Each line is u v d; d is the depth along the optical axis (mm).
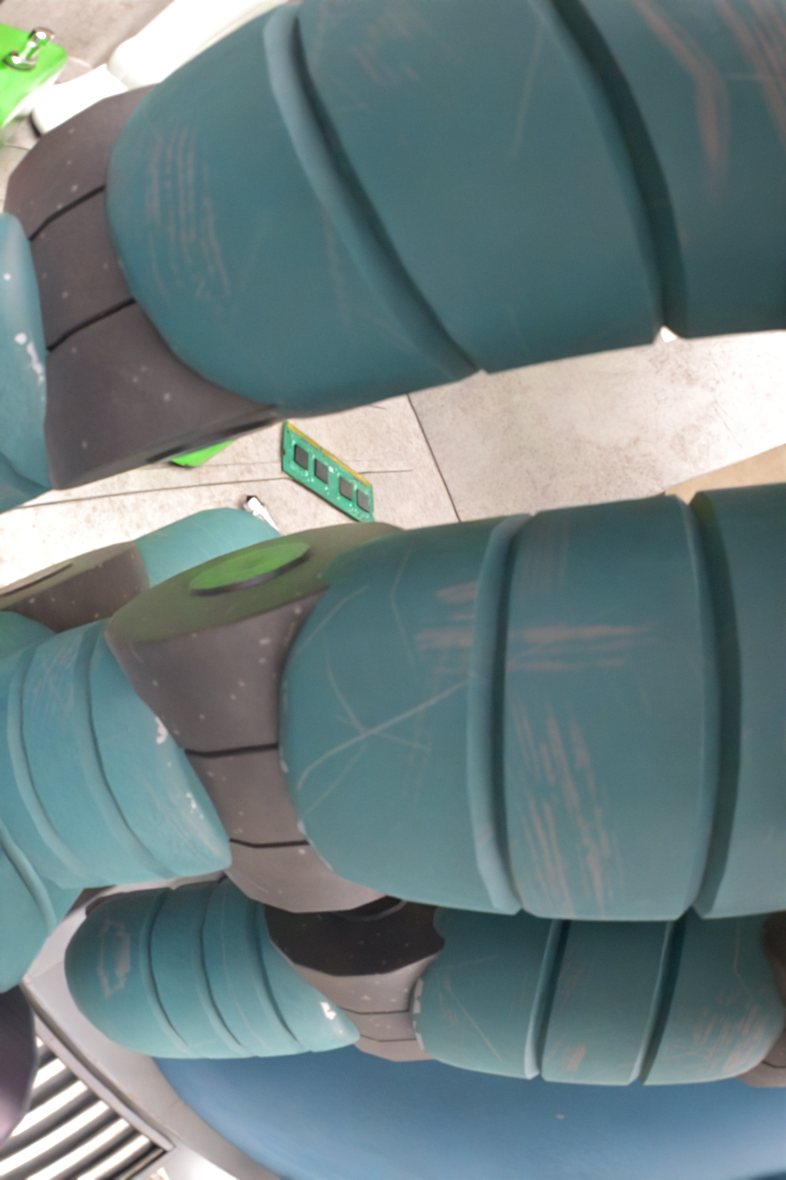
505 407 361
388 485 319
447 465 390
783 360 262
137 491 165
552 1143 60
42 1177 124
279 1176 125
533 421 354
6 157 134
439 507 372
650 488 326
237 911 54
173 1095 130
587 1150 54
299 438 251
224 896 57
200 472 192
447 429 384
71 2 254
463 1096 77
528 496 367
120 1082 117
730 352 280
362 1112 85
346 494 268
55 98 141
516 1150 63
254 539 85
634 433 324
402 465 340
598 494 344
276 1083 101
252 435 227
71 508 143
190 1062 120
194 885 62
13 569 122
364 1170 81
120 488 159
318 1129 89
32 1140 158
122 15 328
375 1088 87
